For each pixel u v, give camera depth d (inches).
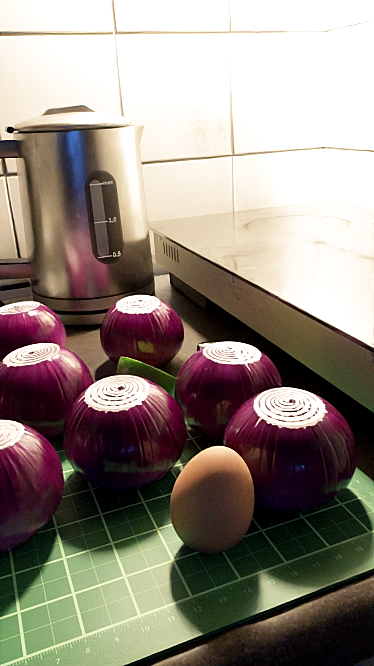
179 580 10.85
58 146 21.70
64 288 23.65
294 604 10.33
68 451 12.96
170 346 19.10
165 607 10.28
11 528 10.91
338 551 11.33
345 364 14.99
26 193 23.10
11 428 11.95
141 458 12.44
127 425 12.45
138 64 27.66
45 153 21.88
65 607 10.39
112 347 18.98
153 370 16.15
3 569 11.34
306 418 11.76
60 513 12.84
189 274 24.92
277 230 25.52
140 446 12.42
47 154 21.87
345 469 11.70
